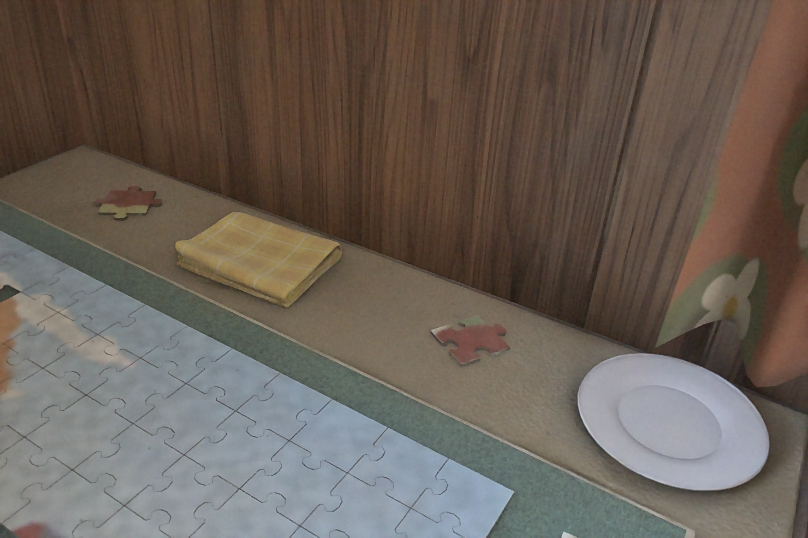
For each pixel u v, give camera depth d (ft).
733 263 1.032
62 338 1.371
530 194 1.570
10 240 1.640
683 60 1.283
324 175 1.857
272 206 2.013
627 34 1.311
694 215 1.404
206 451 1.161
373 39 1.592
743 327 1.050
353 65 1.652
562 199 1.536
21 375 1.283
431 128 1.622
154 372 1.306
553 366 1.419
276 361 1.358
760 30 1.199
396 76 1.606
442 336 1.466
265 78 1.807
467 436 1.225
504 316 1.545
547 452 1.234
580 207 1.523
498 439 1.227
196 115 1.999
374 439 1.200
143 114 2.114
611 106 1.388
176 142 2.096
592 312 1.630
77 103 2.175
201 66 1.901
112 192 1.891
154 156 2.179
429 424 1.244
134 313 1.444
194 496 1.088
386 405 1.276
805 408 1.473
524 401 1.334
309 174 1.882
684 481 1.161
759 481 1.204
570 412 1.316
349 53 1.642
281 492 1.102
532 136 1.503
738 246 1.015
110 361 1.324
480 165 1.601
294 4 1.657
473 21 1.452
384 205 1.800
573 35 1.362
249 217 1.742
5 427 1.181
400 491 1.115
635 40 1.309
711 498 1.170
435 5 1.478
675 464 1.190
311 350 1.389
